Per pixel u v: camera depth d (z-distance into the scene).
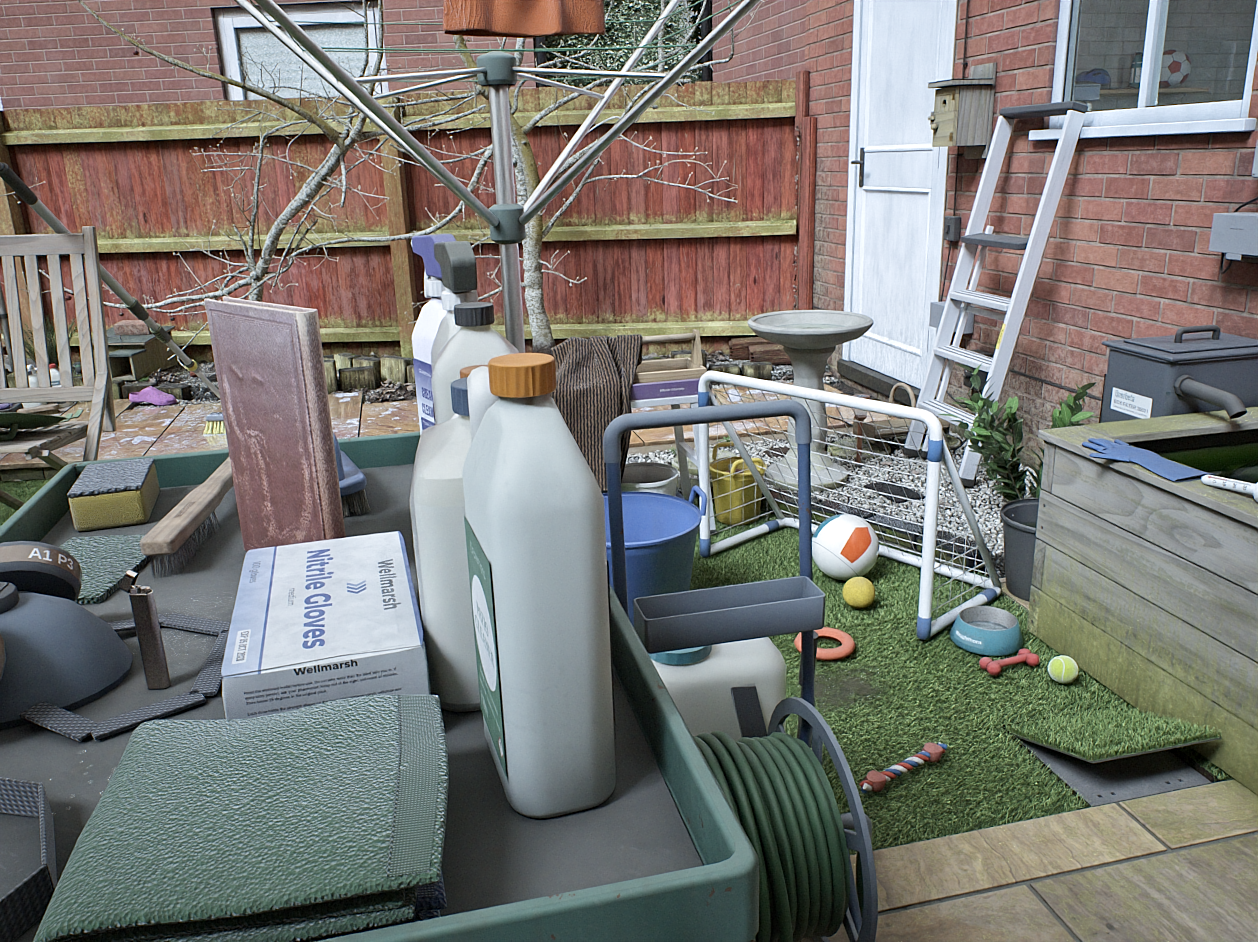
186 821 0.460
